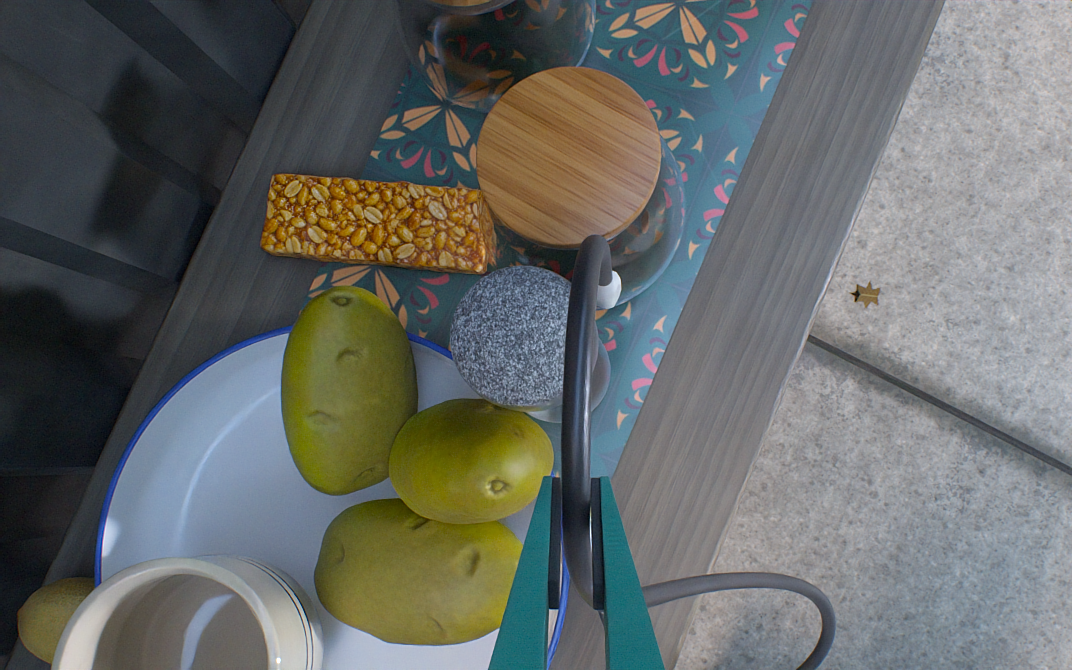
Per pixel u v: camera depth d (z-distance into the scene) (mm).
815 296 424
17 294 386
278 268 457
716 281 430
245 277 459
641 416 426
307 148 464
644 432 425
